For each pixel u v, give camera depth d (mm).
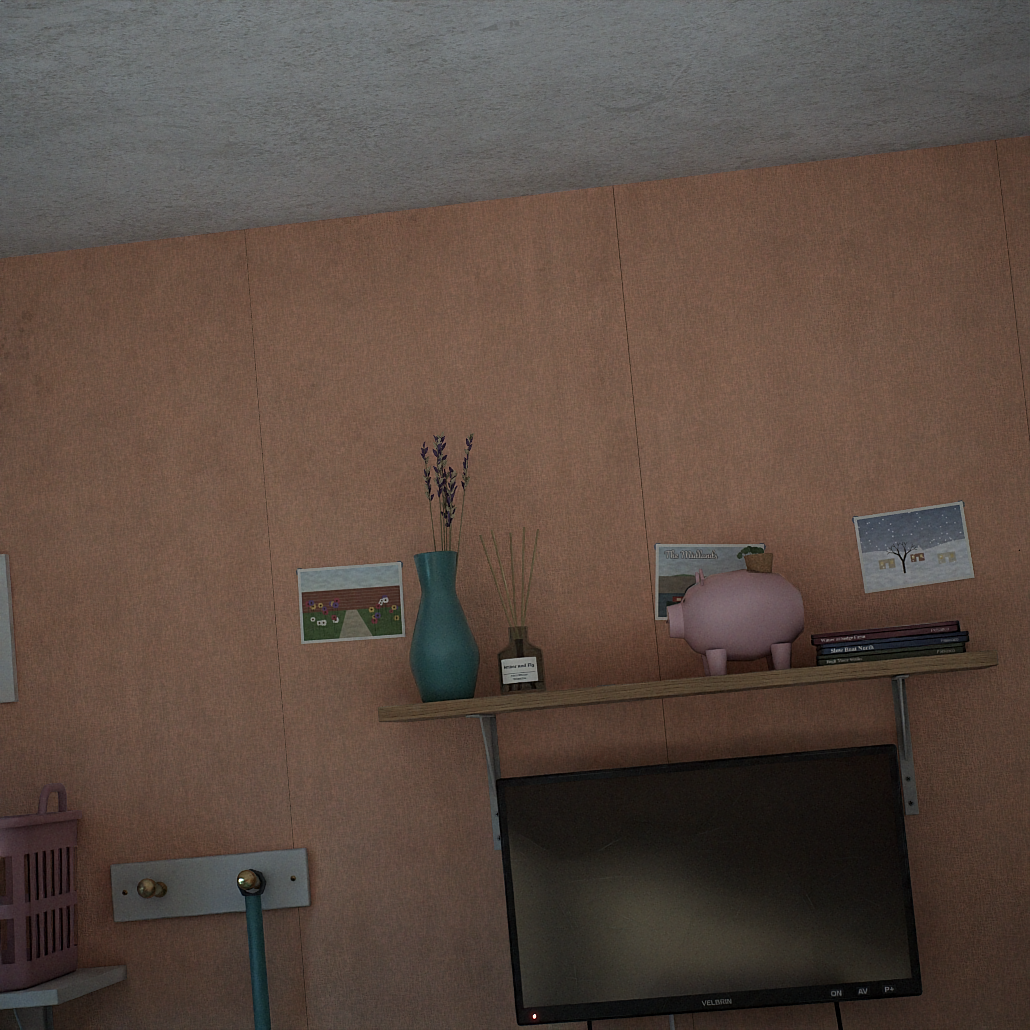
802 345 3153
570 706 3101
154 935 3194
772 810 2990
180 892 3178
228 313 3261
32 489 3275
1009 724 3072
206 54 2462
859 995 2956
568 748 3144
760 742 3112
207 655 3220
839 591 3116
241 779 3198
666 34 2538
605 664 3148
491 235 3222
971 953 3052
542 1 2387
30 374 3290
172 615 3232
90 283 3291
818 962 2966
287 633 3209
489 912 3138
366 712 3184
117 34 2370
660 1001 2988
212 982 3178
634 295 3189
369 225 3246
